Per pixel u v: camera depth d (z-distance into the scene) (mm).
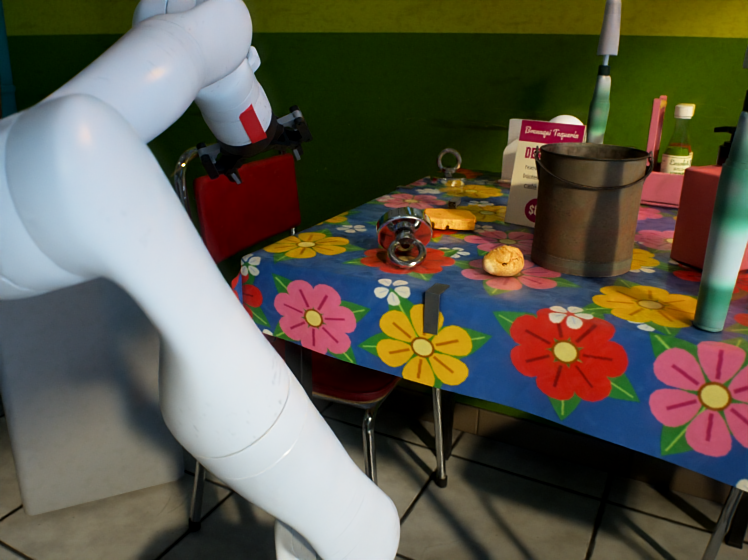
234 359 404
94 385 1443
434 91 1613
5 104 2339
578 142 898
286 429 454
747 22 1265
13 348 1344
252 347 422
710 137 1354
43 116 300
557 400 730
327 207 1859
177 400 408
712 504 1552
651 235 1010
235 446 433
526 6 1455
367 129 1730
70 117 299
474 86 1562
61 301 1358
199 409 405
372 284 806
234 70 596
